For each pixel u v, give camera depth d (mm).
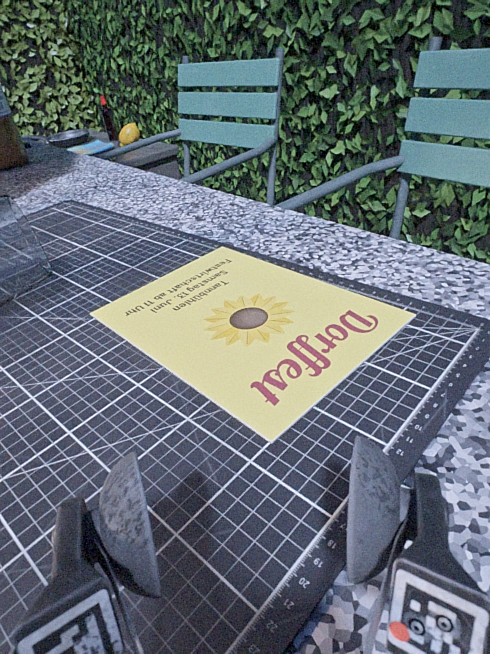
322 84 1295
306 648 161
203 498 214
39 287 425
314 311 330
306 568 181
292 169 1564
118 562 113
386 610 167
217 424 252
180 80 1388
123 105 2267
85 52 2290
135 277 417
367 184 1352
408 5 1021
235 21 1448
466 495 201
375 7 1096
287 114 1446
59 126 2411
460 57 780
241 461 229
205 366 292
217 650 161
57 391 293
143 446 245
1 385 306
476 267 361
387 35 1082
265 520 200
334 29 1204
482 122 775
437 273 361
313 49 1281
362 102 1240
